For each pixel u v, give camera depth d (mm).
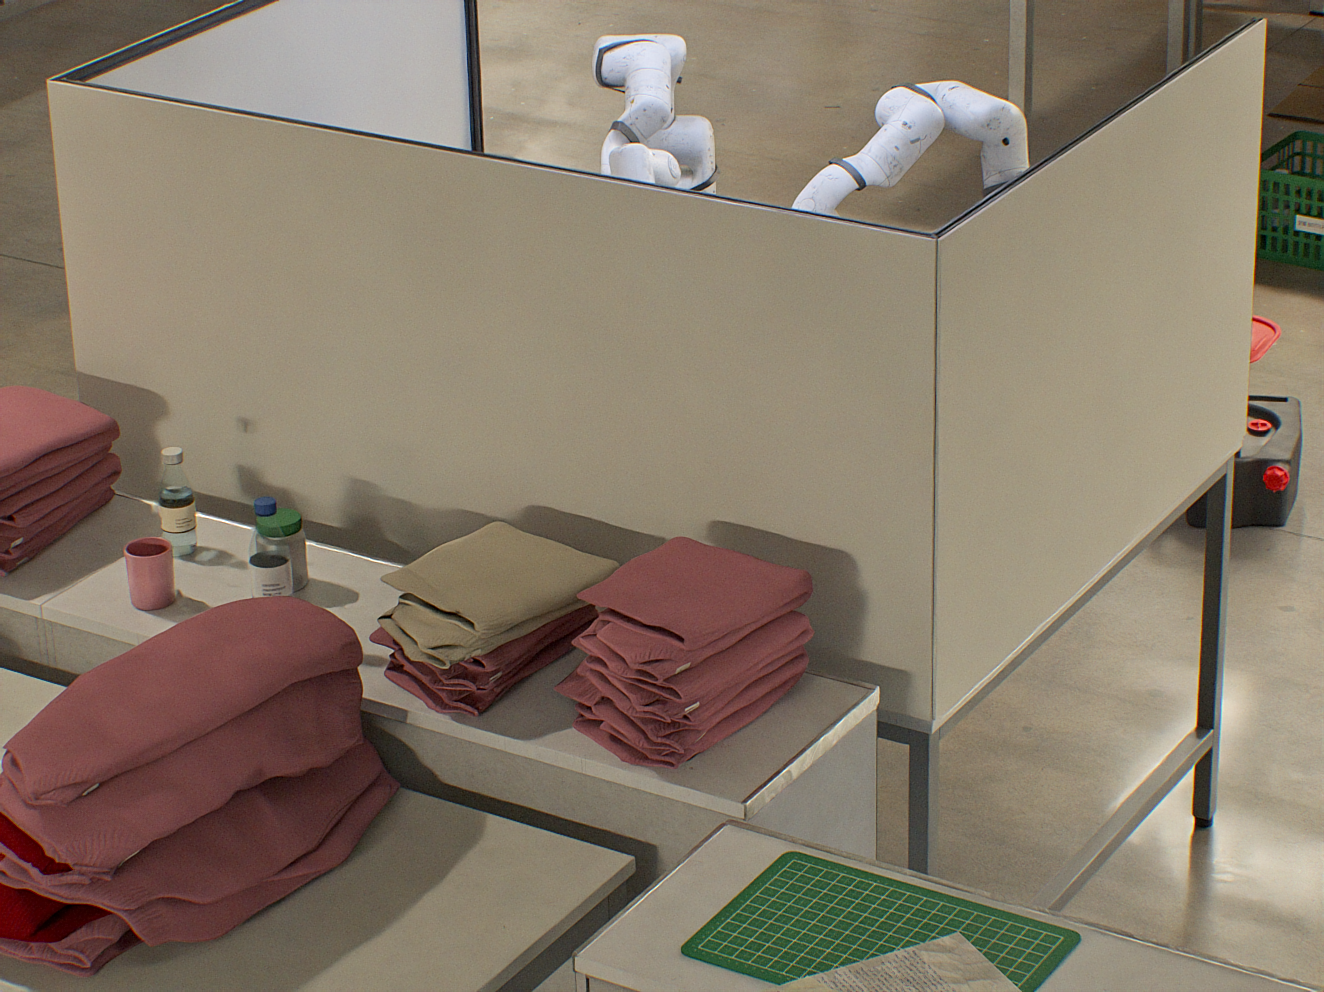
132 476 5855
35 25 11541
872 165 5864
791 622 4937
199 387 5688
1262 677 6954
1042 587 5393
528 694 5047
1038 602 5391
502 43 11192
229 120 5430
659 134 6383
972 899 4482
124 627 5286
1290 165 9878
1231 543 7542
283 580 5197
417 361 5407
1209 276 5768
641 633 4861
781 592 4931
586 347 5213
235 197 5485
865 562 5081
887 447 4981
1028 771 6620
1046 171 5080
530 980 4631
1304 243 9264
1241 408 6040
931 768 5193
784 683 5017
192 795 4605
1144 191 5436
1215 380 5895
